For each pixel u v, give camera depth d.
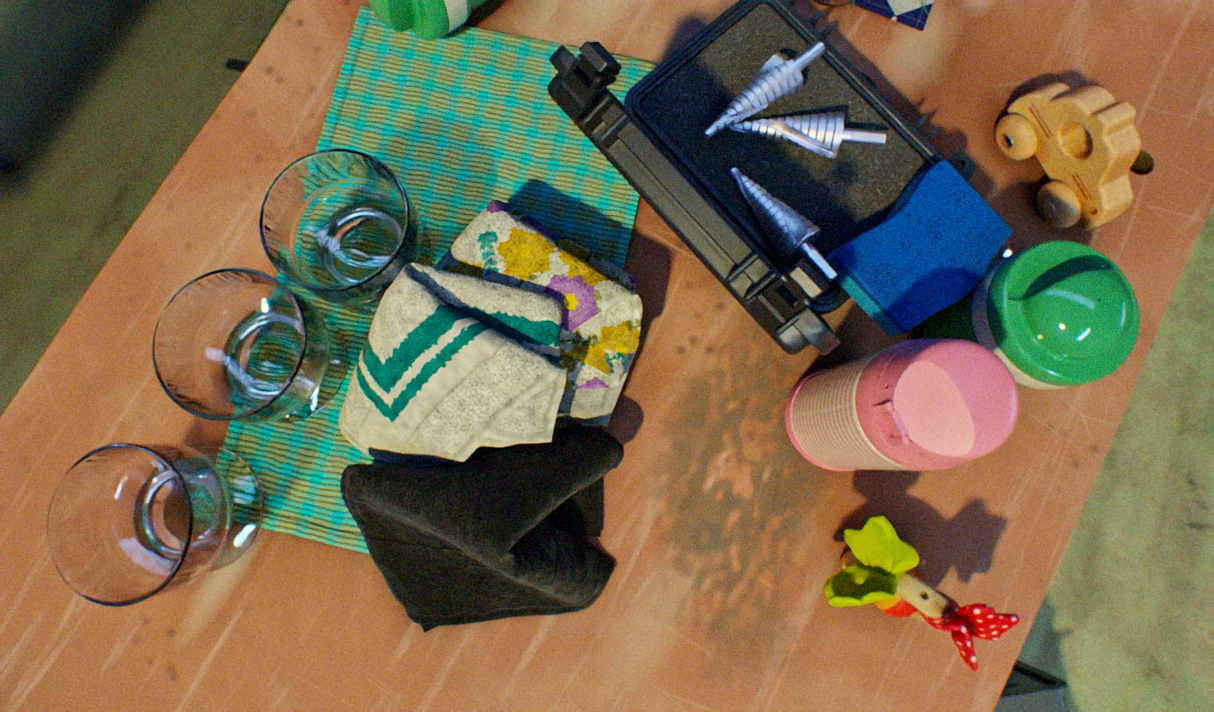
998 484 0.527
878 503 0.527
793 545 0.523
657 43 0.608
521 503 0.450
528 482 0.462
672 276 0.567
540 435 0.492
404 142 0.592
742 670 0.507
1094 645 1.275
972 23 0.603
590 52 0.334
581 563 0.505
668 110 0.515
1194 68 0.589
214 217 0.588
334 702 0.511
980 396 0.352
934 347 0.364
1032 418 0.536
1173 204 0.566
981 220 0.466
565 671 0.511
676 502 0.531
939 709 0.497
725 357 0.552
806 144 0.495
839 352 0.551
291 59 0.615
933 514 0.525
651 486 0.535
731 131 0.512
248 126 0.604
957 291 0.459
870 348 0.551
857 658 0.506
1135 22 0.599
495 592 0.508
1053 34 0.599
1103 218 0.526
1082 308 0.403
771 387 0.547
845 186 0.503
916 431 0.363
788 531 0.525
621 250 0.568
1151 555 1.302
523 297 0.477
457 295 0.481
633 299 0.492
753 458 0.537
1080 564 1.303
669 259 0.570
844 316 0.556
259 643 0.521
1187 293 1.399
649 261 0.570
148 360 0.566
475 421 0.475
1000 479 0.528
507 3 0.620
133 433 0.555
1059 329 0.408
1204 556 1.300
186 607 0.527
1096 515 1.320
